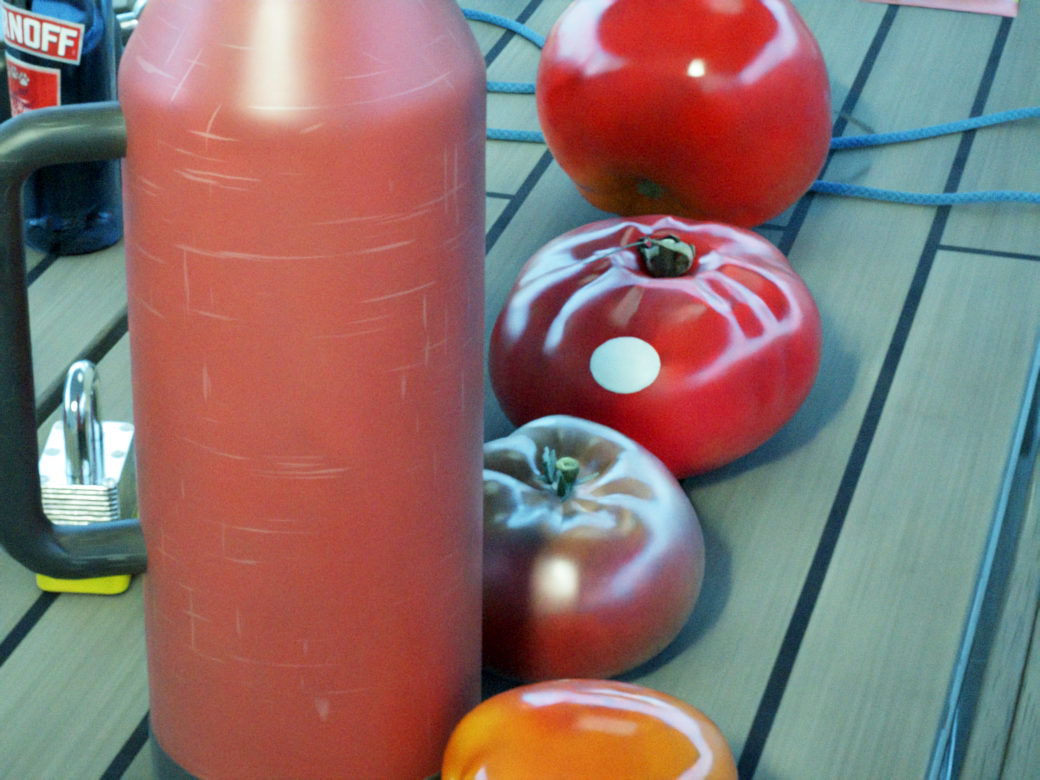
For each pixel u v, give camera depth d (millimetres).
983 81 1203
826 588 819
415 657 672
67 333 972
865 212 1073
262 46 611
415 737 681
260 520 648
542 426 793
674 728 658
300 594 654
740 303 852
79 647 786
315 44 611
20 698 761
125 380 940
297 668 663
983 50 1239
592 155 1016
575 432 791
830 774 730
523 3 1290
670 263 876
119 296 1000
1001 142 1139
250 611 658
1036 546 897
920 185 1097
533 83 1185
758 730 750
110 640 790
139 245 643
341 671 664
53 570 676
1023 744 793
